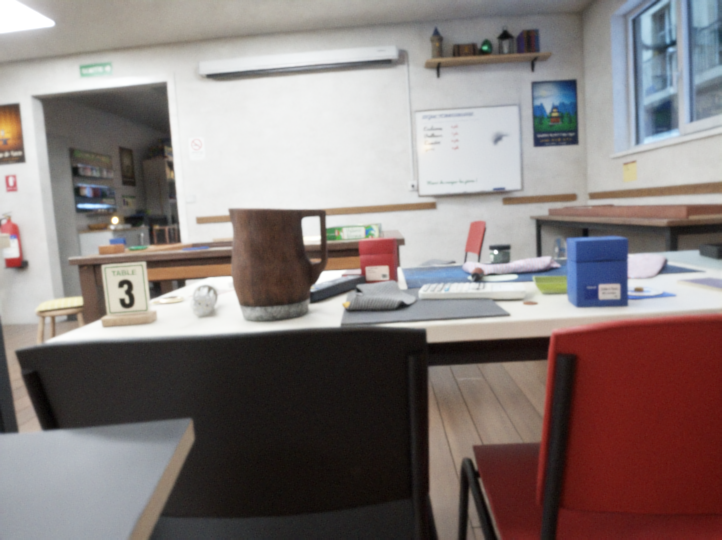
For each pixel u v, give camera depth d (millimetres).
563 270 1095
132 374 433
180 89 4481
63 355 438
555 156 4411
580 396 420
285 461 463
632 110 3765
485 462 837
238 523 718
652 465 428
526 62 4329
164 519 722
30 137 4582
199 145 4529
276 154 4513
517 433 1891
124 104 6634
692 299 717
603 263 700
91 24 3876
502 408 2137
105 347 426
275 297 742
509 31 4305
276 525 711
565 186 4438
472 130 4405
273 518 730
